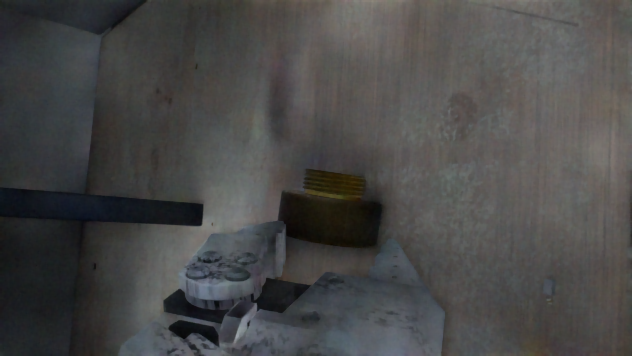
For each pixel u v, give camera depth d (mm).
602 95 182
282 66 349
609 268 175
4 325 650
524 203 201
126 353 73
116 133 629
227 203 390
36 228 675
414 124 250
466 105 227
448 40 239
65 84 702
